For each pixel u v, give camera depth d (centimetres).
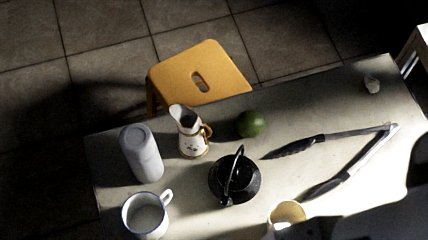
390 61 110.6
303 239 46.8
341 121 104.2
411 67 124.7
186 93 140.1
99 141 101.5
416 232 34.0
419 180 37.6
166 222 91.3
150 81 142.3
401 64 123.6
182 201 96.4
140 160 85.4
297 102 105.9
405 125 104.0
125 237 93.3
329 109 105.3
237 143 101.7
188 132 90.1
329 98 106.4
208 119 103.9
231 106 105.3
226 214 95.5
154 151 86.6
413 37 114.9
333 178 96.7
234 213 95.6
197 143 94.6
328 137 100.8
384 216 37.8
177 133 102.5
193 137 91.8
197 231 94.0
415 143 41.8
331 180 96.4
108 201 96.2
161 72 142.8
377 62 110.4
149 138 82.7
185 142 94.2
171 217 95.1
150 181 96.3
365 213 40.1
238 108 105.1
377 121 104.3
